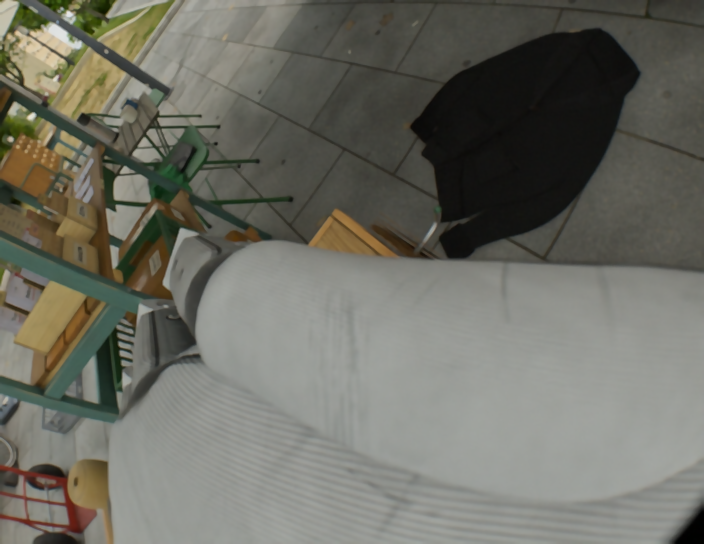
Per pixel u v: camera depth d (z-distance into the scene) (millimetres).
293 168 1755
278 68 2401
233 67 3024
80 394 2110
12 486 2056
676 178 499
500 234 845
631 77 677
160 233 1078
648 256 497
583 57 837
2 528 1831
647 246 509
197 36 4474
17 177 3820
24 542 1544
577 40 864
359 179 1392
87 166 1173
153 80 3984
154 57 5911
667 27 610
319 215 1461
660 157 552
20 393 565
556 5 982
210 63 3536
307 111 1904
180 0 6506
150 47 6576
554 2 993
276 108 2164
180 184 1517
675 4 594
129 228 2980
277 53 2526
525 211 815
